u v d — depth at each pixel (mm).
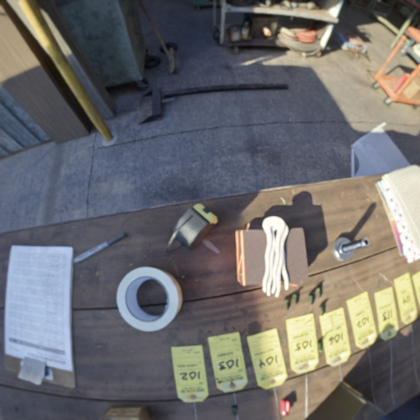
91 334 339
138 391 303
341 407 248
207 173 1418
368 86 1914
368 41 2478
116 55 1292
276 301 373
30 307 343
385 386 292
